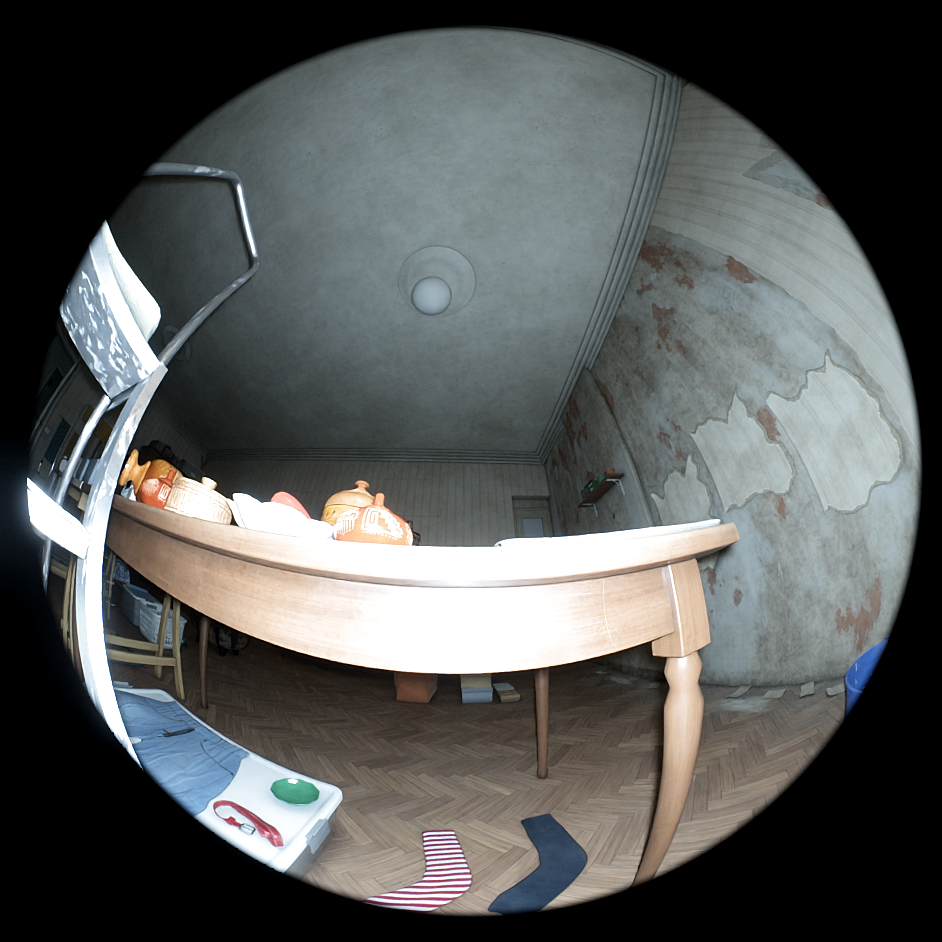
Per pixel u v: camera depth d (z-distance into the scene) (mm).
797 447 475
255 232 964
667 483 1370
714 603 850
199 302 1248
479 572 183
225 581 192
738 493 815
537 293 1828
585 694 1164
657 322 1313
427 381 2693
